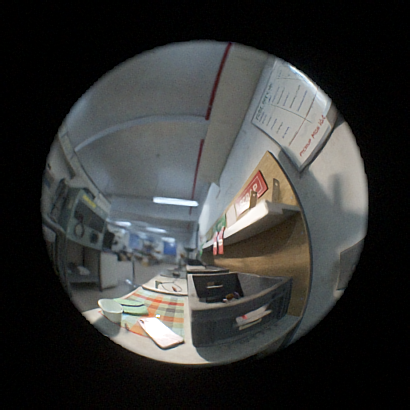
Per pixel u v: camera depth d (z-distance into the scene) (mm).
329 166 93
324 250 98
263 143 443
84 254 593
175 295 393
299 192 244
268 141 396
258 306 110
